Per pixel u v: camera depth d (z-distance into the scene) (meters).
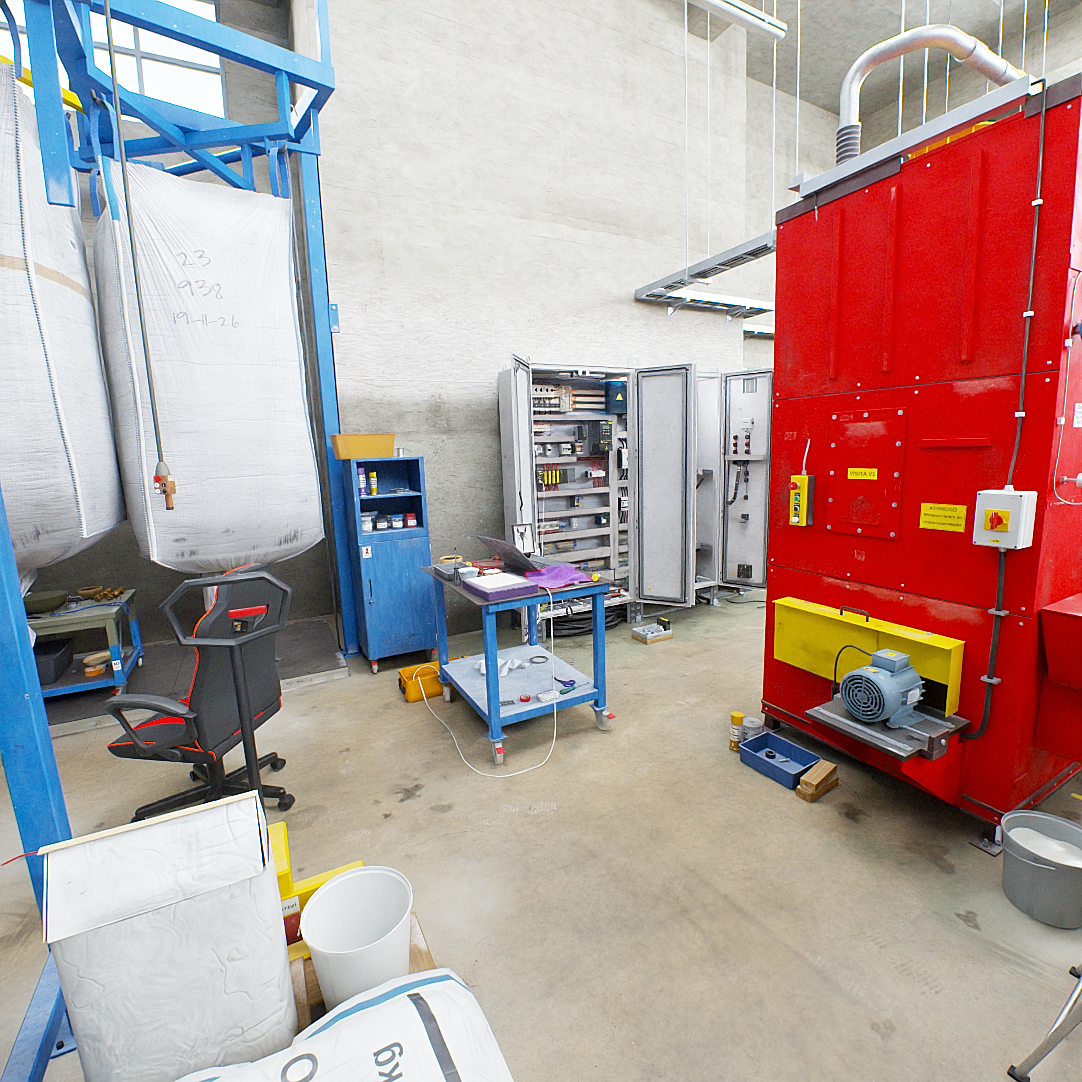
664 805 2.367
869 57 2.253
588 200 4.764
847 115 2.342
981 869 1.922
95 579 4.491
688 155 5.201
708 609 5.177
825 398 2.459
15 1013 1.499
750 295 6.937
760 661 3.898
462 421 4.486
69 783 2.642
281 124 3.043
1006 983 1.502
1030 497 1.782
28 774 1.319
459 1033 0.936
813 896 1.848
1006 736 1.958
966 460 1.986
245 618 2.237
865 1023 1.421
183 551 3.007
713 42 5.172
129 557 4.586
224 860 1.178
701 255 5.427
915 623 2.211
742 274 5.715
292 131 3.081
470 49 4.124
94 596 3.706
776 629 2.720
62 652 3.450
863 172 2.183
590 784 2.538
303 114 3.413
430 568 3.311
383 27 3.821
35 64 2.059
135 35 4.225
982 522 1.873
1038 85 2.464
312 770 2.720
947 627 2.104
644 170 4.992
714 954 1.650
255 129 3.060
